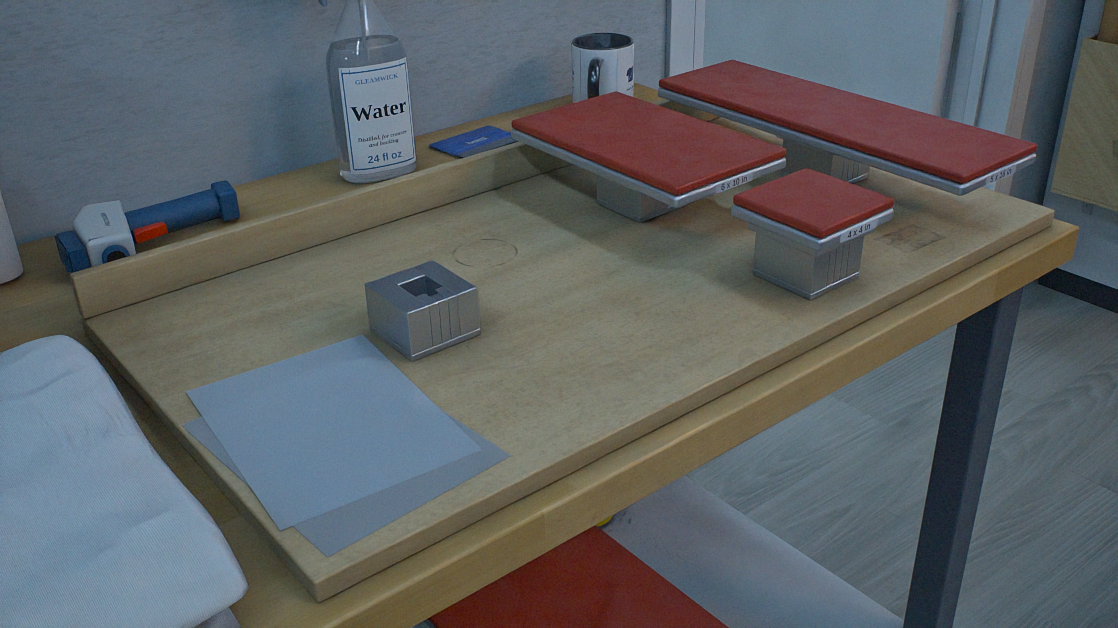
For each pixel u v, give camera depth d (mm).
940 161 1015
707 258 1026
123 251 1050
